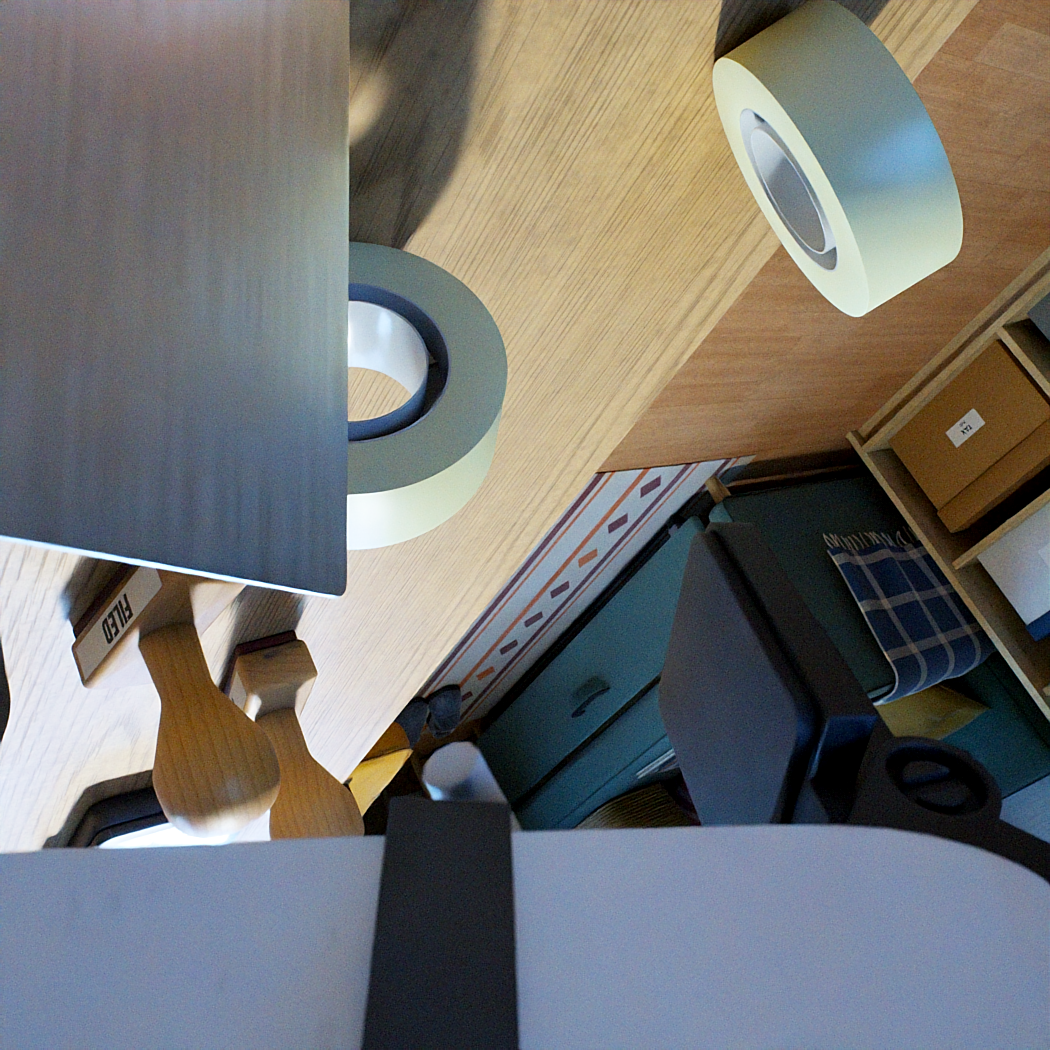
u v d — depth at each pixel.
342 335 0.122
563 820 2.961
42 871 0.063
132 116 0.093
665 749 2.669
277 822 0.317
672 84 0.206
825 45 0.179
